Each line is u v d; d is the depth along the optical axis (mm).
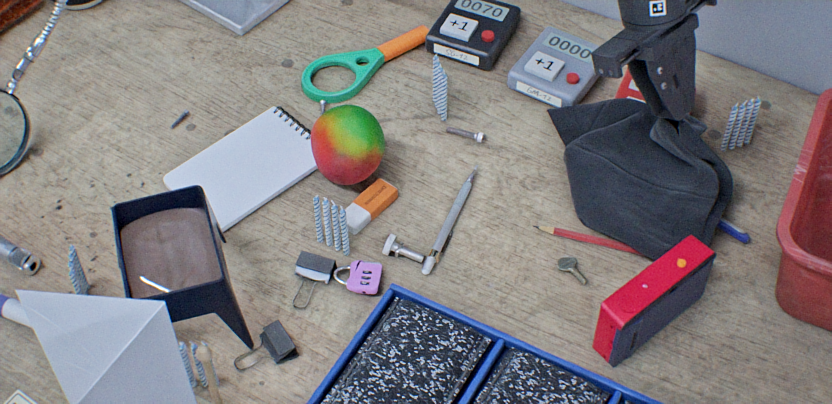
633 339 930
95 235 1024
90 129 1115
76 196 1056
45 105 1140
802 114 1115
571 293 974
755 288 973
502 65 1166
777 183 1054
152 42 1200
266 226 1029
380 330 933
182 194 945
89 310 732
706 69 1160
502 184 1058
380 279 987
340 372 916
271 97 1140
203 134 1107
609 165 1035
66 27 1222
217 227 973
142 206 941
